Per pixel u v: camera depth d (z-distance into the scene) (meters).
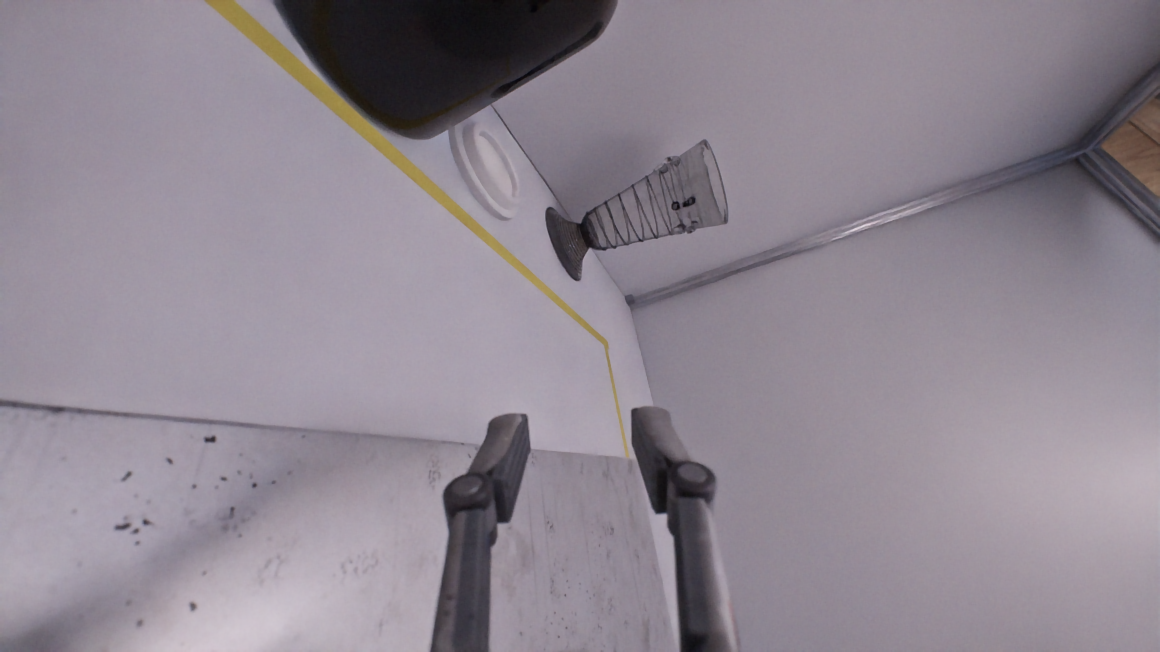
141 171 0.106
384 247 0.186
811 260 0.734
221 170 0.126
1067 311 0.556
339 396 0.140
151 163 0.108
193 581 0.081
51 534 0.067
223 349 0.111
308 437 0.112
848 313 0.675
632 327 0.807
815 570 0.571
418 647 0.124
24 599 0.063
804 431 0.639
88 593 0.069
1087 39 0.440
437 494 0.151
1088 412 0.512
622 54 0.372
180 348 0.102
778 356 0.698
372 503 0.125
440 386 0.193
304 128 0.163
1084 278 0.561
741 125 0.472
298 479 0.106
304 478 0.108
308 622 0.098
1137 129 0.924
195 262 0.111
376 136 0.206
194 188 0.117
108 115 0.103
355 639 0.107
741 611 0.590
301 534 0.103
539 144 0.450
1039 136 0.579
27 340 0.079
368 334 0.161
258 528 0.095
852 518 0.574
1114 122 0.551
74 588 0.067
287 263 0.137
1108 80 0.501
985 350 0.579
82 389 0.084
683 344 0.781
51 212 0.088
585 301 0.511
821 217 0.683
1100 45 0.450
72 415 0.073
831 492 0.596
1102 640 0.443
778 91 0.437
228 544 0.088
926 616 0.507
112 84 0.106
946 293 0.625
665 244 0.682
